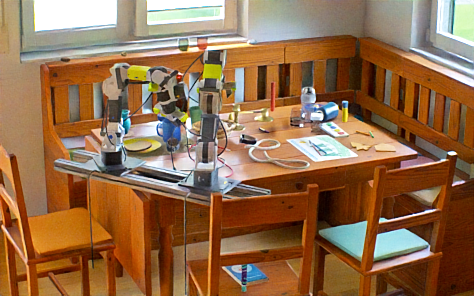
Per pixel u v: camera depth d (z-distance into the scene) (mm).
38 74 4905
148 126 4475
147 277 3784
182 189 3612
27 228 3696
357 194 4921
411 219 3738
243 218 3336
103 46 5128
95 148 4258
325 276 4651
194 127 4287
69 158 4568
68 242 3872
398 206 4568
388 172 3581
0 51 4773
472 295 4458
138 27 5171
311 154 4150
